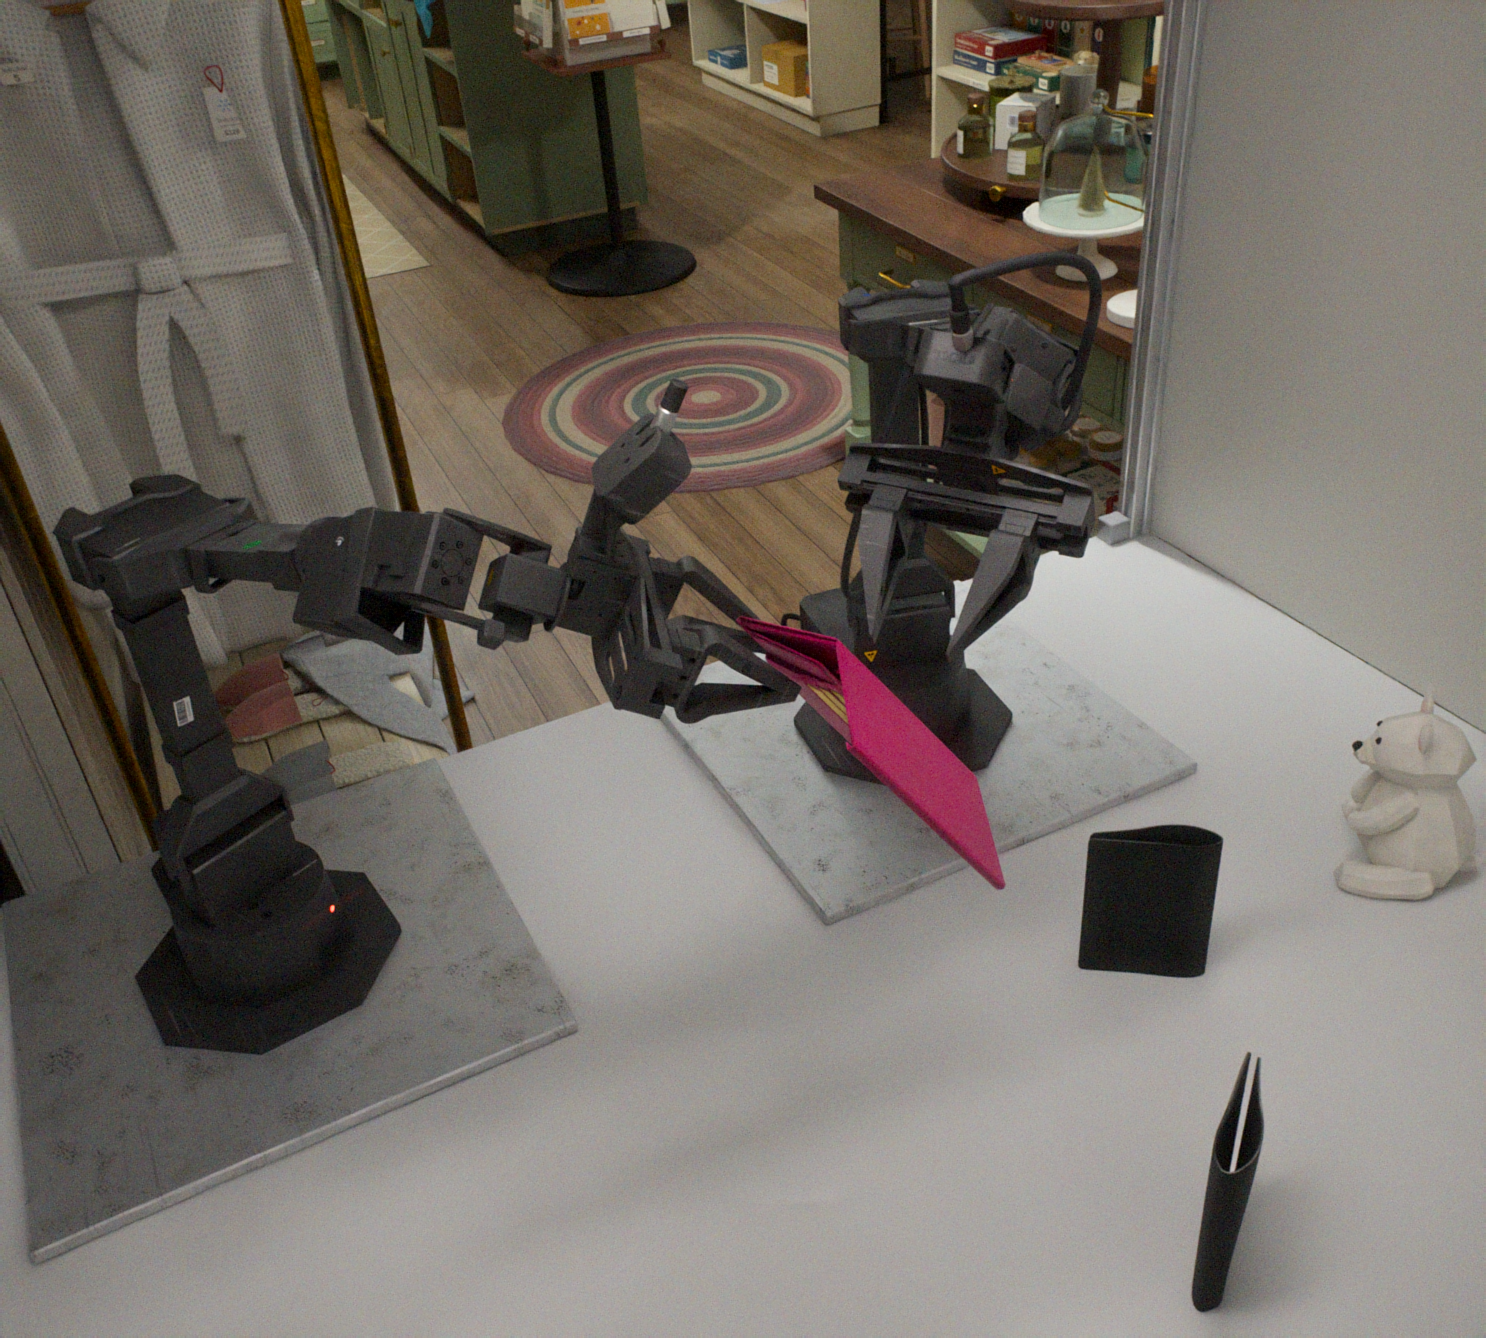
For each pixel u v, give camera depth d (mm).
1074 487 821
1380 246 1337
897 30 6541
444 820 1383
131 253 1789
